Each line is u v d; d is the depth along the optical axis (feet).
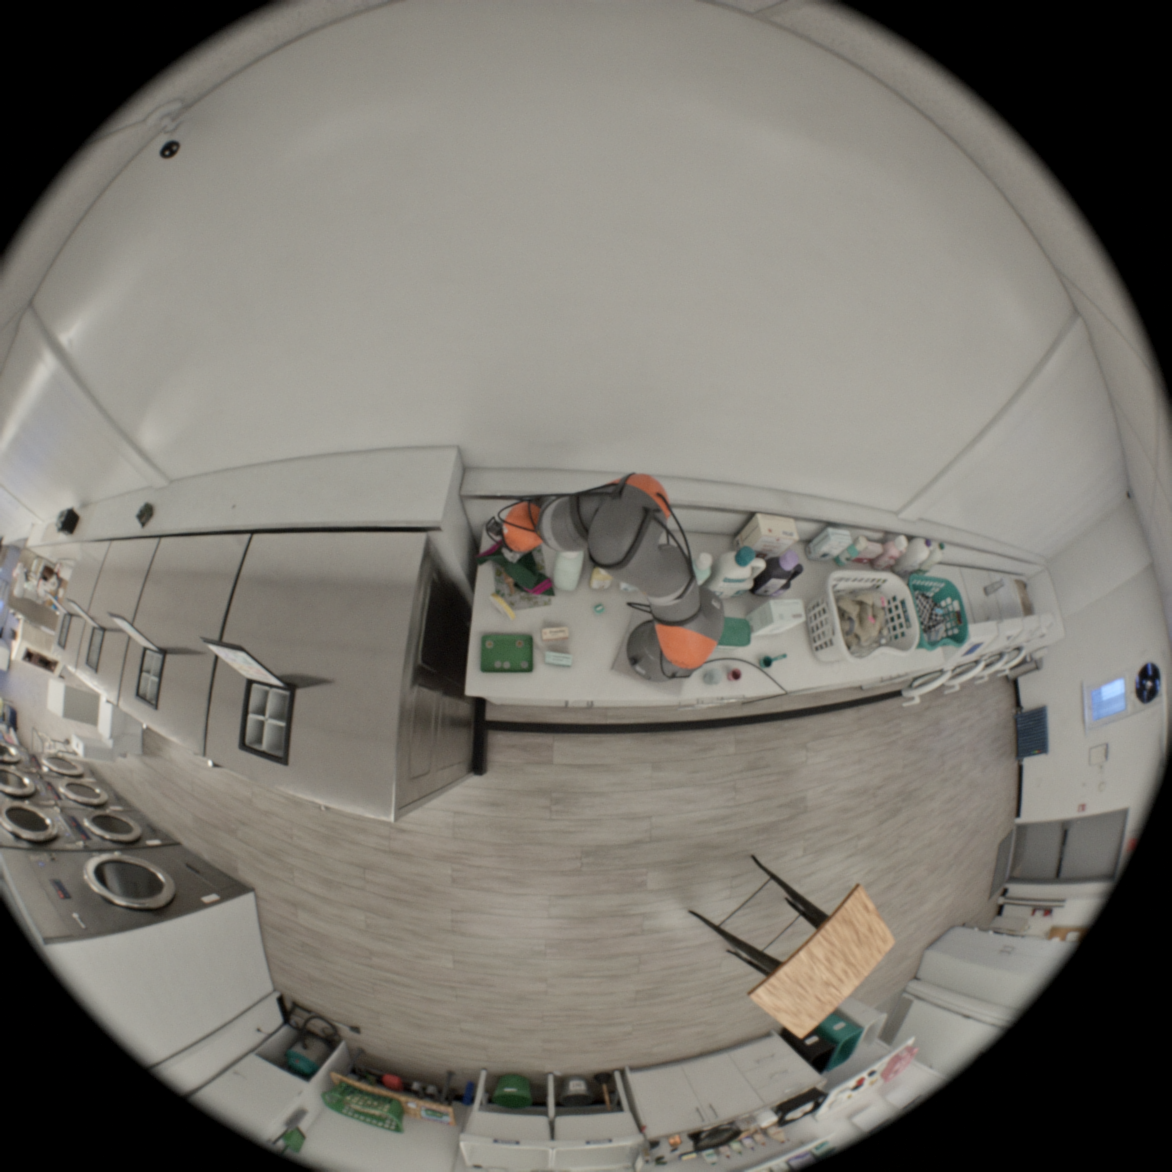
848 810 5.934
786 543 4.299
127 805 4.277
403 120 0.914
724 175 1.284
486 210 1.718
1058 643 4.399
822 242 1.521
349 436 3.890
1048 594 4.536
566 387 3.372
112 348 1.486
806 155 0.891
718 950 4.707
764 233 1.637
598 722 6.608
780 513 4.415
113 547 3.496
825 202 1.189
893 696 6.625
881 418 3.010
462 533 4.667
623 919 5.246
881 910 4.359
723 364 2.919
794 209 1.356
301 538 3.597
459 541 4.530
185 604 3.179
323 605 3.283
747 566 3.942
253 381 2.834
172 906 2.208
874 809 5.832
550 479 4.483
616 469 4.529
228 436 3.514
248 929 3.729
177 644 2.954
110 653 2.725
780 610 3.874
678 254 1.987
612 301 2.464
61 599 4.015
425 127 1.009
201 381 2.579
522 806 6.318
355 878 5.322
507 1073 2.874
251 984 2.619
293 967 3.763
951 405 2.393
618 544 2.141
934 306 1.494
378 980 4.110
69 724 4.760
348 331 2.574
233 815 5.437
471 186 1.520
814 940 2.430
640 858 5.860
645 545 2.194
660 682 4.104
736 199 1.441
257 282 1.809
